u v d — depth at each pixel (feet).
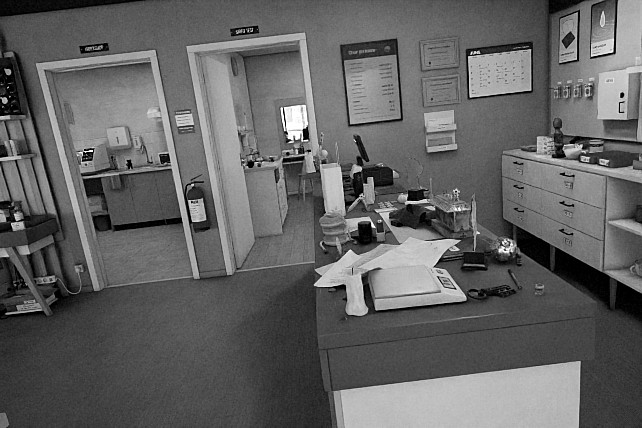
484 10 12.211
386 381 3.572
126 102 22.454
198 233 13.407
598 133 10.647
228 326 10.269
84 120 22.587
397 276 4.081
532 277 4.051
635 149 9.577
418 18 12.199
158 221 22.048
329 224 5.573
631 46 9.241
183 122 12.615
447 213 5.193
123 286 13.822
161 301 12.246
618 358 7.431
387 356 3.519
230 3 11.940
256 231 17.619
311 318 10.182
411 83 12.599
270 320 10.324
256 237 17.677
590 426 6.041
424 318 3.526
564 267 11.365
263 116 25.246
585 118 11.083
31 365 9.524
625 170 8.194
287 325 9.979
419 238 5.577
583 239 9.262
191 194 12.575
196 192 12.601
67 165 12.748
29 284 11.947
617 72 9.386
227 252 13.533
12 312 12.298
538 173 10.824
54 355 9.852
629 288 9.834
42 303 12.087
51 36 11.973
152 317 11.260
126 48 12.112
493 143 13.085
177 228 21.000
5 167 12.599
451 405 3.723
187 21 12.007
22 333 11.214
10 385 8.819
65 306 12.712
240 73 22.759
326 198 7.146
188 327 10.458
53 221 12.870
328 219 5.583
